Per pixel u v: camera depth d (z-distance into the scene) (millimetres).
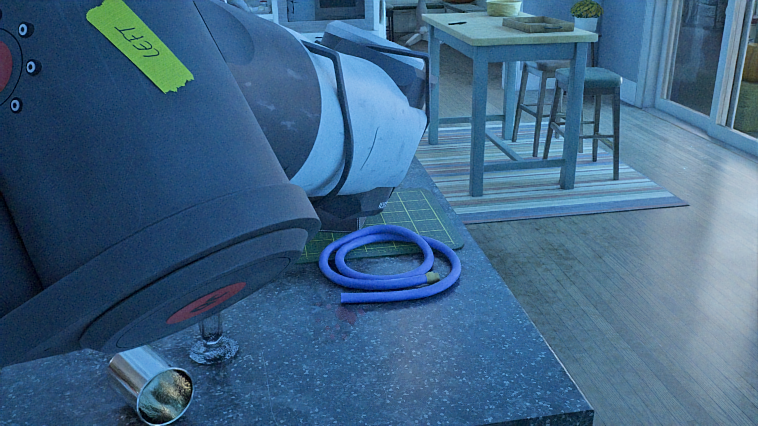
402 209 1285
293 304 966
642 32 5577
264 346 868
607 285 2857
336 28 471
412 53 433
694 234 3318
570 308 2689
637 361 2345
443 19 4245
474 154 3732
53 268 198
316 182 348
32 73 198
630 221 3483
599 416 2082
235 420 734
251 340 881
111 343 210
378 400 762
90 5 205
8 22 202
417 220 1234
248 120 227
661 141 4800
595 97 4184
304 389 783
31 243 205
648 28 5480
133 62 203
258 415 742
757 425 2018
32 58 199
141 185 192
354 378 801
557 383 784
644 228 3397
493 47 3541
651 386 2213
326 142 324
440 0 10161
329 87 321
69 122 195
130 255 185
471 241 1152
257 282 247
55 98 197
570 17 6251
